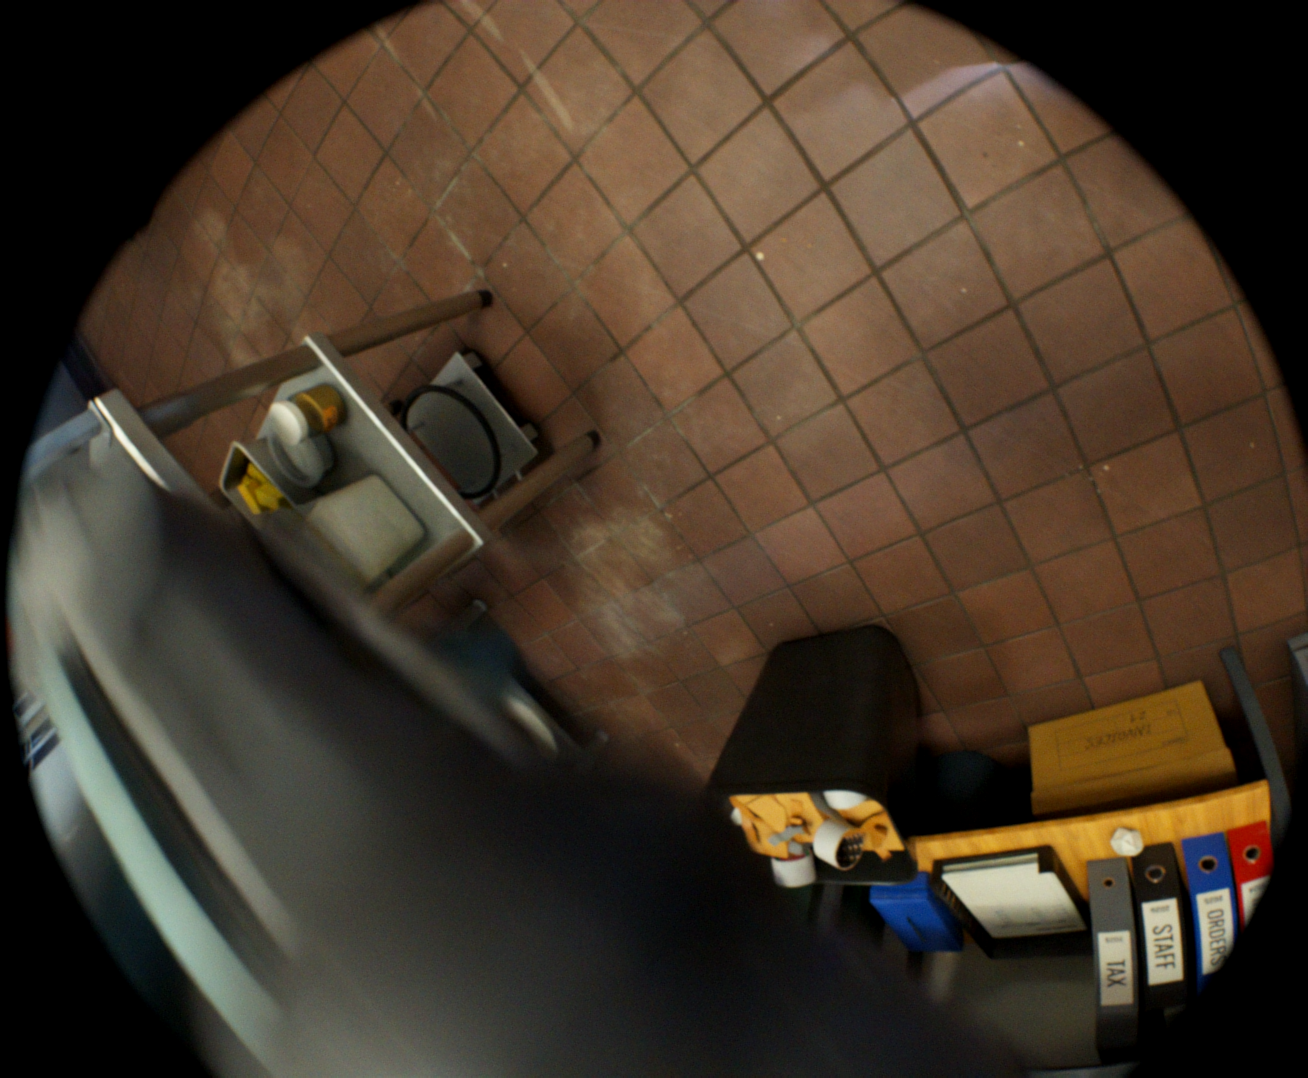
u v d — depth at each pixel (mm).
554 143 938
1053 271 791
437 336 1274
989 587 1145
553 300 1124
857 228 863
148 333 1652
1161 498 913
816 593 1313
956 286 858
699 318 1044
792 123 802
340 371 837
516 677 101
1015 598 1136
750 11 717
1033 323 845
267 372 755
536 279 1110
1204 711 1009
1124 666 1125
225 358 1580
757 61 762
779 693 1250
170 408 639
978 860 1128
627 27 784
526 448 1259
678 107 841
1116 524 972
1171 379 804
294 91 1002
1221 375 763
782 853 1122
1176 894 837
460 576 1764
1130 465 906
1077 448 928
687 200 927
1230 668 969
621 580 1519
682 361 1106
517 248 1083
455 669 92
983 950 1220
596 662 1771
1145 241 709
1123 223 709
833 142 799
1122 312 781
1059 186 719
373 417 859
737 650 1514
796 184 855
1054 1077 664
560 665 1847
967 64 663
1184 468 869
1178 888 842
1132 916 885
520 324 1184
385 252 1187
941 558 1148
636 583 1504
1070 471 953
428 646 90
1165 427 847
